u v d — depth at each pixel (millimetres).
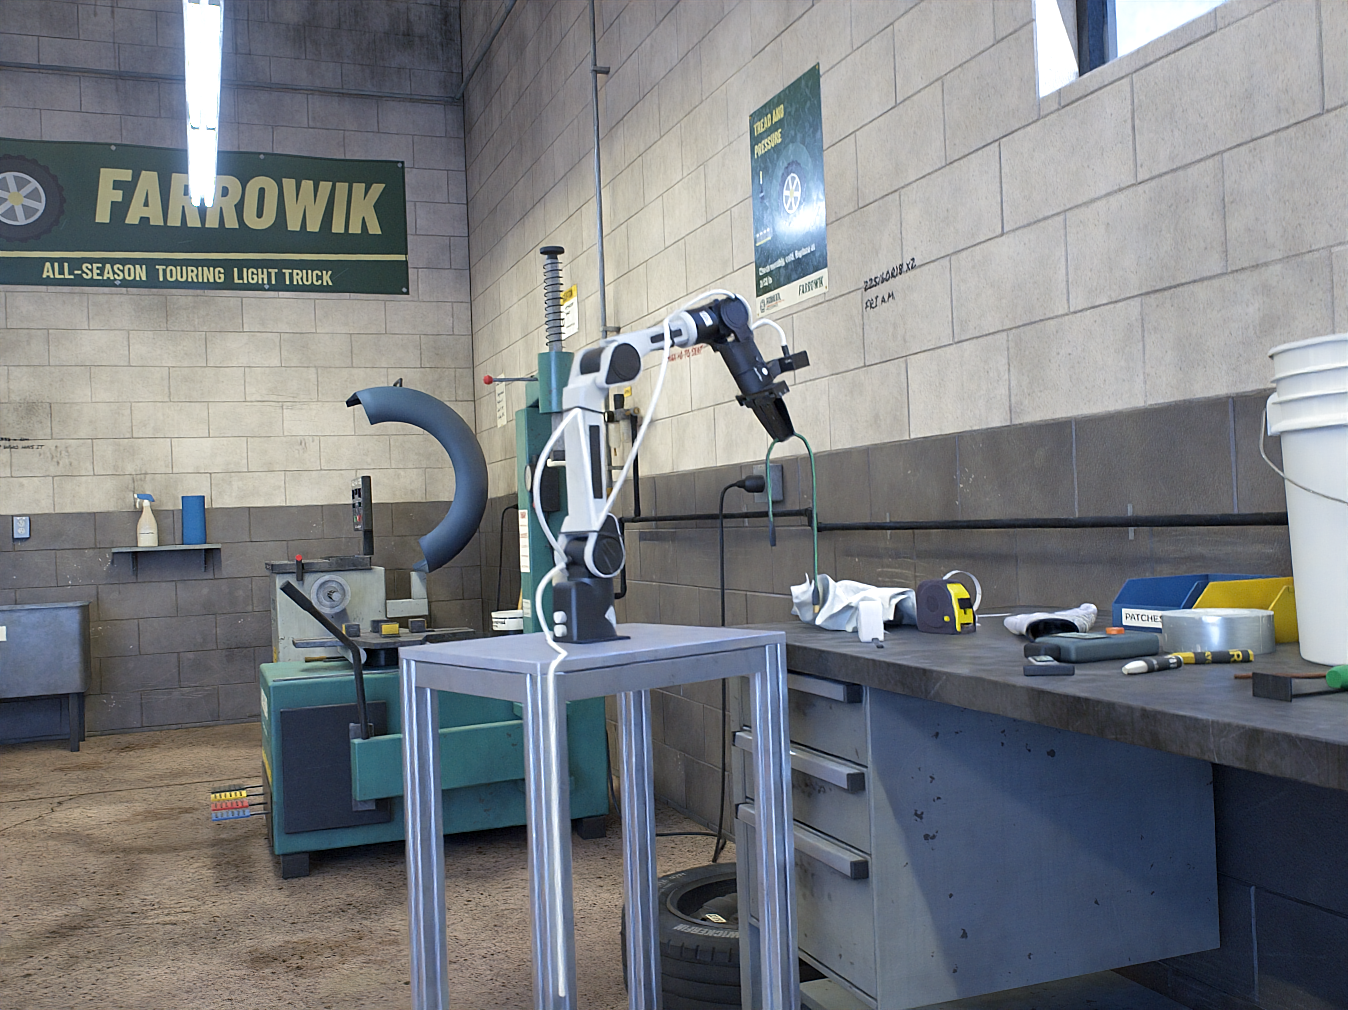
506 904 3535
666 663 1713
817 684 1873
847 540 3310
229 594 7141
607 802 4260
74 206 6906
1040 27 2516
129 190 7005
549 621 4467
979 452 2737
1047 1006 2131
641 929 2075
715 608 4174
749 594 3913
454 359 7616
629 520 4758
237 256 7194
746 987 2220
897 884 1784
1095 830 1904
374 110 7486
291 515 7268
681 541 4449
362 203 7441
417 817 1820
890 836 1782
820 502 3445
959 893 1819
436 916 1834
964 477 2794
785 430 2072
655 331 1924
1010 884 1849
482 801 4112
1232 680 1349
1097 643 1550
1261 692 1221
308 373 7319
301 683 3926
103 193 6959
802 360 2023
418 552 7515
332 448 7356
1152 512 2247
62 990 2992
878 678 1674
